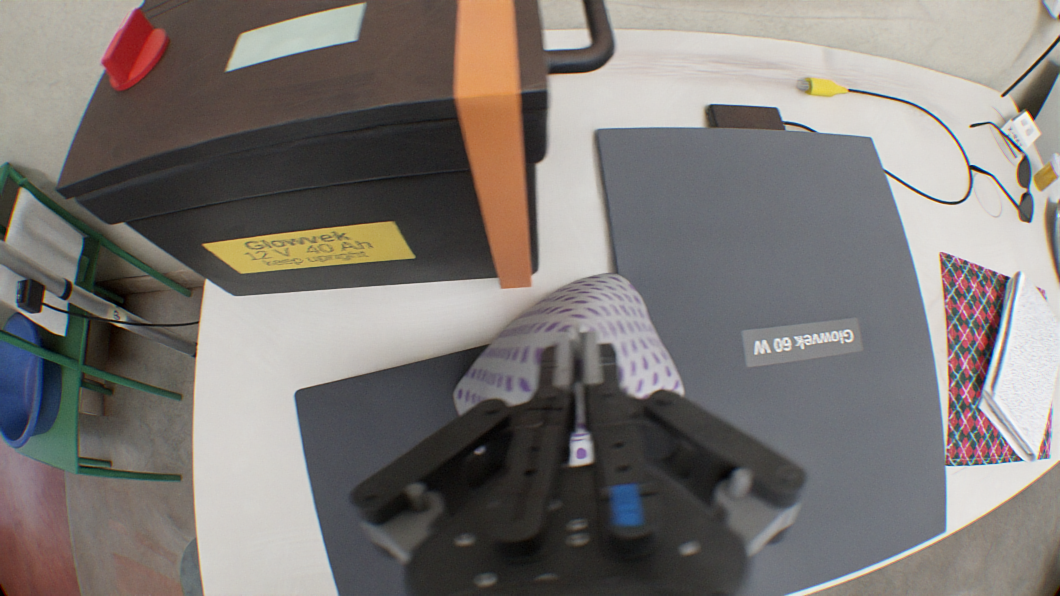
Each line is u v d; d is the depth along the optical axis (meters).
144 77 0.215
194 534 0.979
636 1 0.502
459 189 0.276
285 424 0.381
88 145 0.203
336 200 0.274
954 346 0.380
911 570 0.887
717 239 0.406
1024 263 0.408
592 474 0.129
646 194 0.420
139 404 1.092
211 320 0.413
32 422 0.565
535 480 0.121
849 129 0.467
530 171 0.266
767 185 0.421
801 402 0.359
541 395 0.160
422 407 0.382
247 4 0.229
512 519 0.107
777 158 0.431
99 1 0.341
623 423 0.137
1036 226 0.426
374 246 0.337
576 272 0.418
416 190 0.273
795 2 0.478
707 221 0.411
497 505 0.112
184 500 1.009
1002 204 0.436
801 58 0.501
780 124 0.444
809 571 0.313
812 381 0.364
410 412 0.381
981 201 0.437
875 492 0.329
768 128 0.442
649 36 0.508
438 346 0.401
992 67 0.493
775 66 0.495
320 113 0.195
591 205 0.438
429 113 0.202
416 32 0.208
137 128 0.202
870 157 0.432
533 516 0.108
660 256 0.402
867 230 0.405
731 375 0.369
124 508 0.988
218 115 0.199
